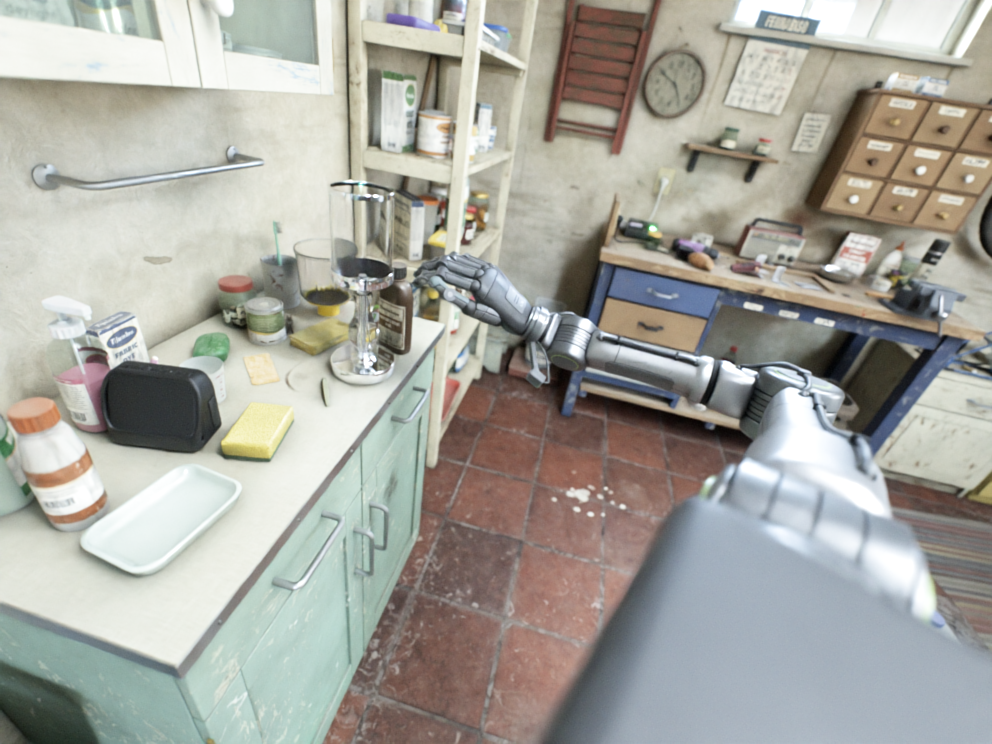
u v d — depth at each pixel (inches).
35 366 25.68
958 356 76.24
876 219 75.59
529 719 45.67
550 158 88.90
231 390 29.63
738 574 6.10
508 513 67.67
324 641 33.78
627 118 82.02
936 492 87.40
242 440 24.32
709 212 87.13
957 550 74.61
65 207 25.22
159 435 23.83
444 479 71.63
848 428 87.80
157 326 32.83
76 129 24.82
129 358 28.57
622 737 4.31
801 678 5.03
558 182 90.69
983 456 81.12
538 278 101.33
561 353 28.35
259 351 33.95
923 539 75.68
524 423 86.85
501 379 99.14
